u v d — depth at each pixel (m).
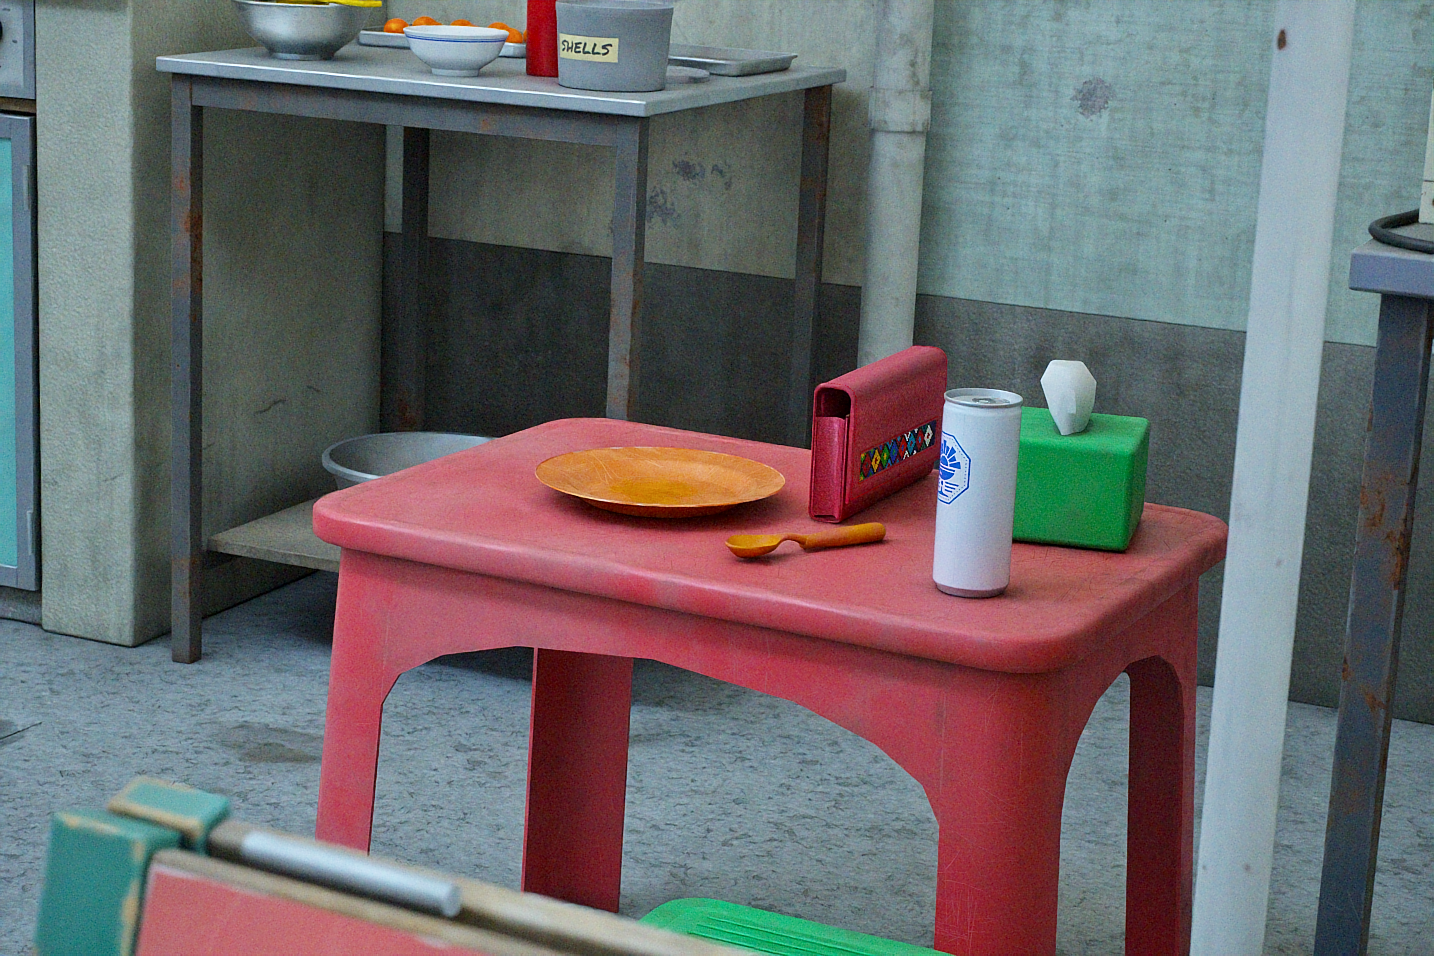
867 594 1.860
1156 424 3.161
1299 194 1.123
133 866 0.680
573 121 2.773
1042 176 3.160
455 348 3.527
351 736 2.043
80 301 3.084
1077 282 3.167
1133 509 2.009
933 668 1.818
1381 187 3.003
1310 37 1.108
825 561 1.938
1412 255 1.402
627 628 1.922
